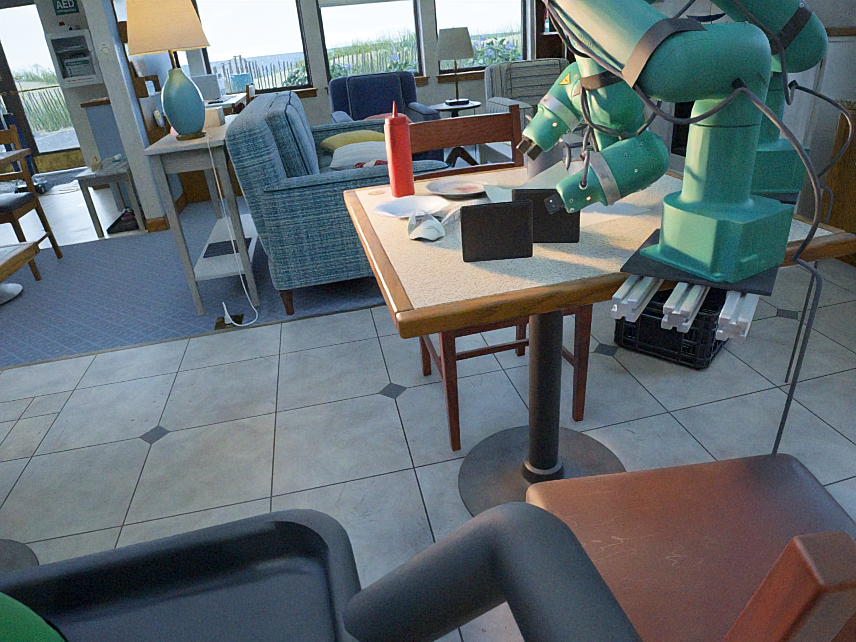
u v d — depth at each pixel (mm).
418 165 2301
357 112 4412
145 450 1705
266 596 232
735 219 624
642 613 601
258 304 2614
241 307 2621
